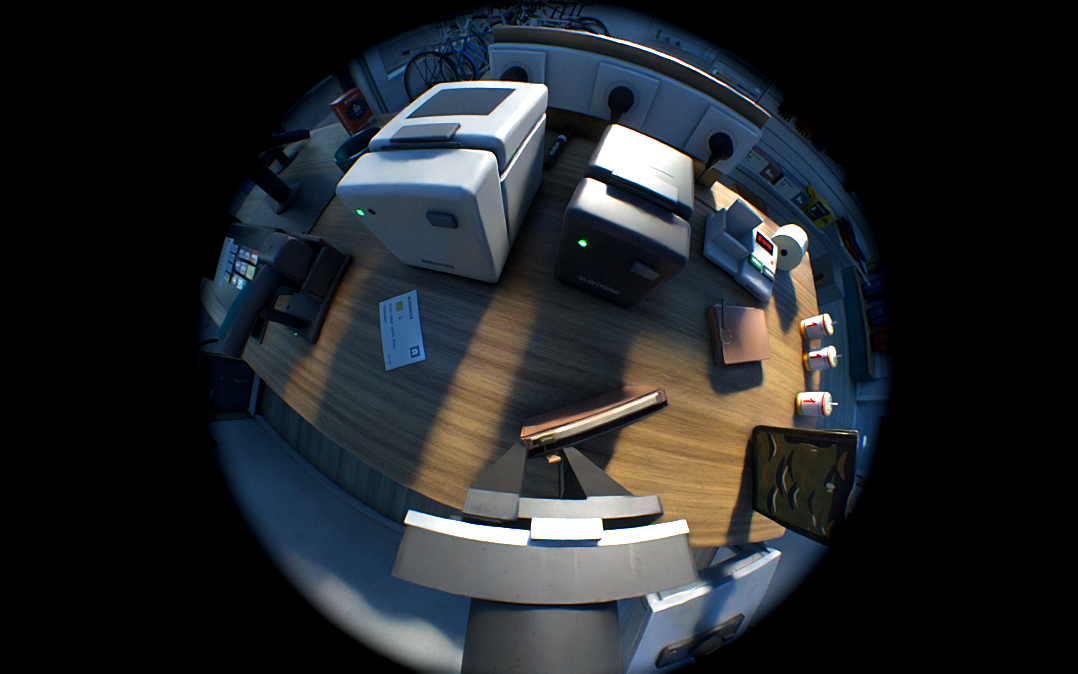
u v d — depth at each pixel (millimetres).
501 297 237
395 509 962
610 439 219
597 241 152
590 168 142
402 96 1373
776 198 1065
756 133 150
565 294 241
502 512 62
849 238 742
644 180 135
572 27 1030
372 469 993
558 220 258
